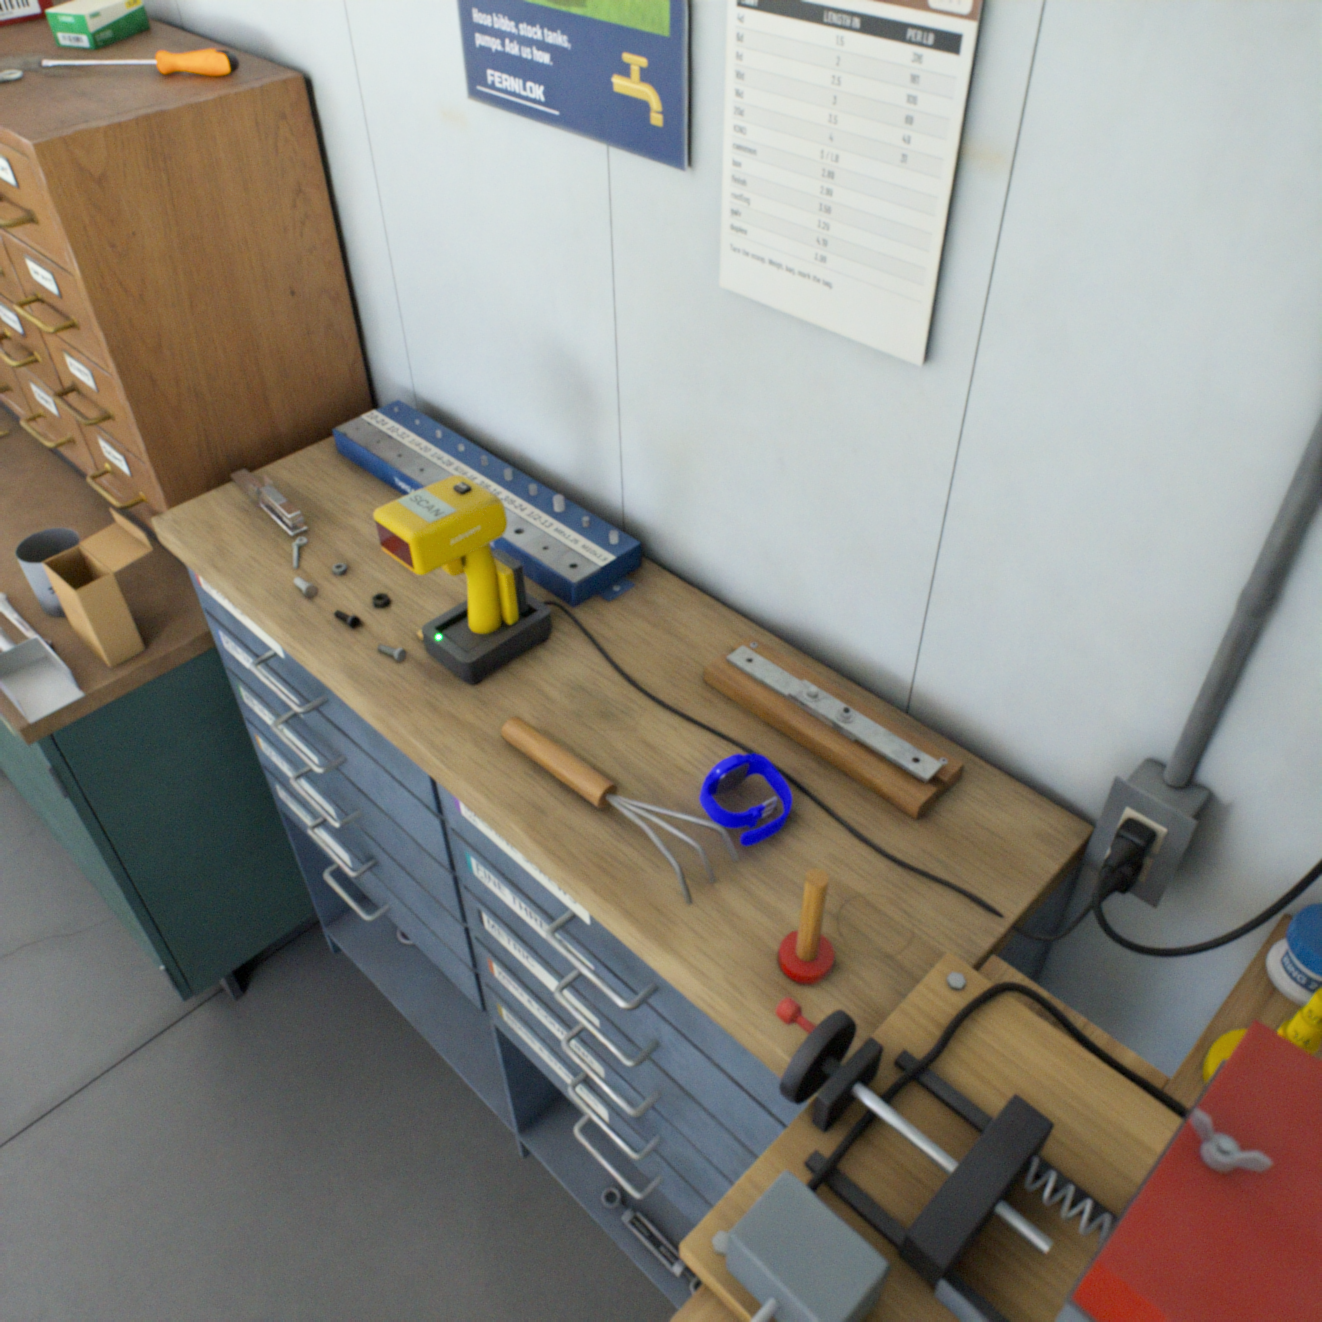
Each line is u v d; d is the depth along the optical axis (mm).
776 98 862
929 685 1082
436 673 1153
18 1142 1773
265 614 1226
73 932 2059
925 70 766
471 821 1125
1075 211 751
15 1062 1872
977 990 840
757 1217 669
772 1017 864
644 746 1074
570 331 1208
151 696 1523
